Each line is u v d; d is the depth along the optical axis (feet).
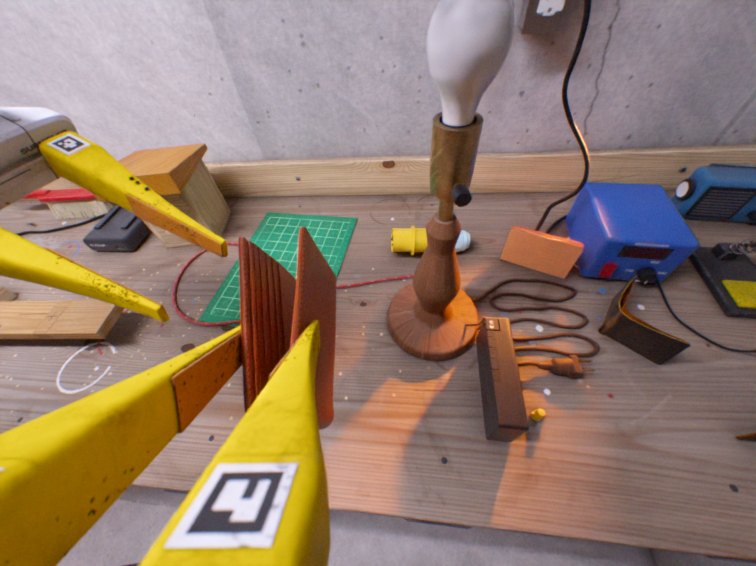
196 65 1.832
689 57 1.580
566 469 1.159
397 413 1.340
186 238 0.724
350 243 2.048
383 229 2.107
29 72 1.958
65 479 0.229
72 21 1.718
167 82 1.924
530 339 1.487
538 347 1.454
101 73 1.920
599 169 2.026
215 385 0.438
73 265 0.561
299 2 1.558
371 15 1.571
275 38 1.688
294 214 2.289
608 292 1.631
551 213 2.058
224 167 2.297
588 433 1.227
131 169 1.725
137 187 0.686
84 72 1.926
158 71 1.879
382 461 1.230
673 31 1.507
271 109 1.993
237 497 0.176
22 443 0.230
